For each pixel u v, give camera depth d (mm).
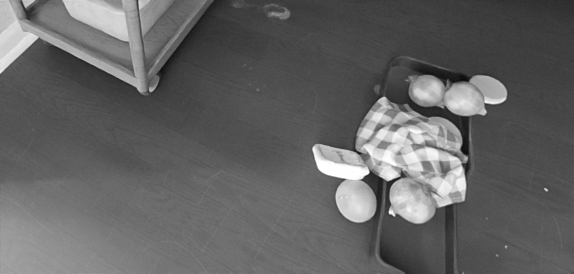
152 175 886
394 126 865
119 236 798
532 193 845
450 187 781
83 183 876
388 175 825
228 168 895
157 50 988
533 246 773
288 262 760
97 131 966
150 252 776
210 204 839
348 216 786
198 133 958
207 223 813
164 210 832
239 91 1043
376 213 798
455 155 864
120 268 758
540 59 1104
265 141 941
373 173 881
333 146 929
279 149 926
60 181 880
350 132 954
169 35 1024
